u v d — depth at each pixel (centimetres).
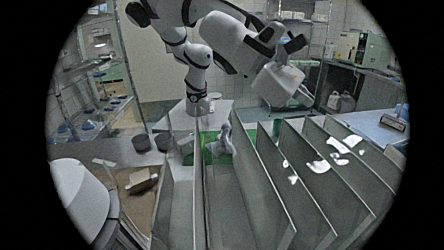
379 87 157.0
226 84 270.8
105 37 496.8
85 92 122.6
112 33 191.0
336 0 225.2
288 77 31.5
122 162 46.3
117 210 16.7
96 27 472.9
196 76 82.4
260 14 209.6
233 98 285.7
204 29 35.1
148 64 215.7
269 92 27.8
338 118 67.3
